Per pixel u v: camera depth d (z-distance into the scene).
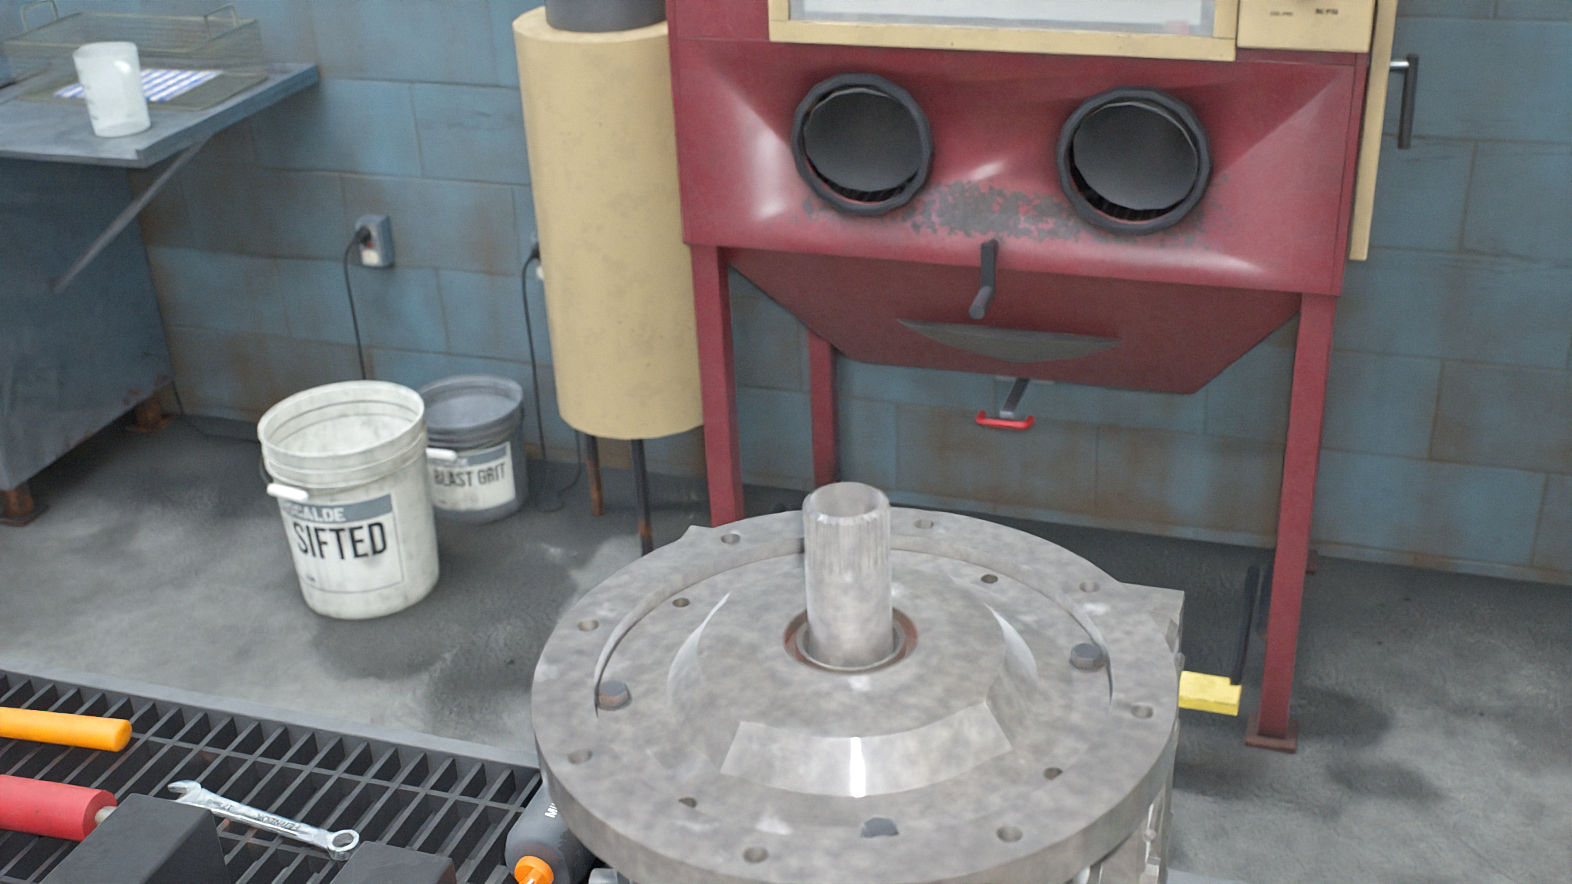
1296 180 2.357
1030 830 0.676
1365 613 3.120
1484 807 2.638
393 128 3.528
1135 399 3.278
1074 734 0.743
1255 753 2.778
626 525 3.519
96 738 1.592
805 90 2.525
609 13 2.900
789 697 0.736
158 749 1.620
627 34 2.899
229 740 1.644
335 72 3.511
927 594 0.803
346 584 3.202
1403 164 2.919
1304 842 2.585
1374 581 3.213
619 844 0.690
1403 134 2.402
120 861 1.330
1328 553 3.297
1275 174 2.362
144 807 1.387
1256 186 2.378
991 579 0.862
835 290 2.748
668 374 3.163
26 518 3.629
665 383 3.168
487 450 3.469
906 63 2.457
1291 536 2.615
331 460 3.069
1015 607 0.832
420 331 3.745
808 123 2.538
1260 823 2.627
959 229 2.549
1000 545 0.868
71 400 3.699
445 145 3.507
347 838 1.472
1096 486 3.390
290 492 3.087
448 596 3.306
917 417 3.448
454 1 3.350
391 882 1.296
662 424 3.203
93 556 3.500
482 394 3.650
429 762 1.587
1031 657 0.787
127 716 1.681
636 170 2.970
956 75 2.442
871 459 3.528
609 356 3.135
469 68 3.408
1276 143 2.343
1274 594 2.669
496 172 3.498
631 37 2.880
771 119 2.564
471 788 1.547
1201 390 3.226
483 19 3.348
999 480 3.454
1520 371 3.018
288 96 3.574
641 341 3.117
